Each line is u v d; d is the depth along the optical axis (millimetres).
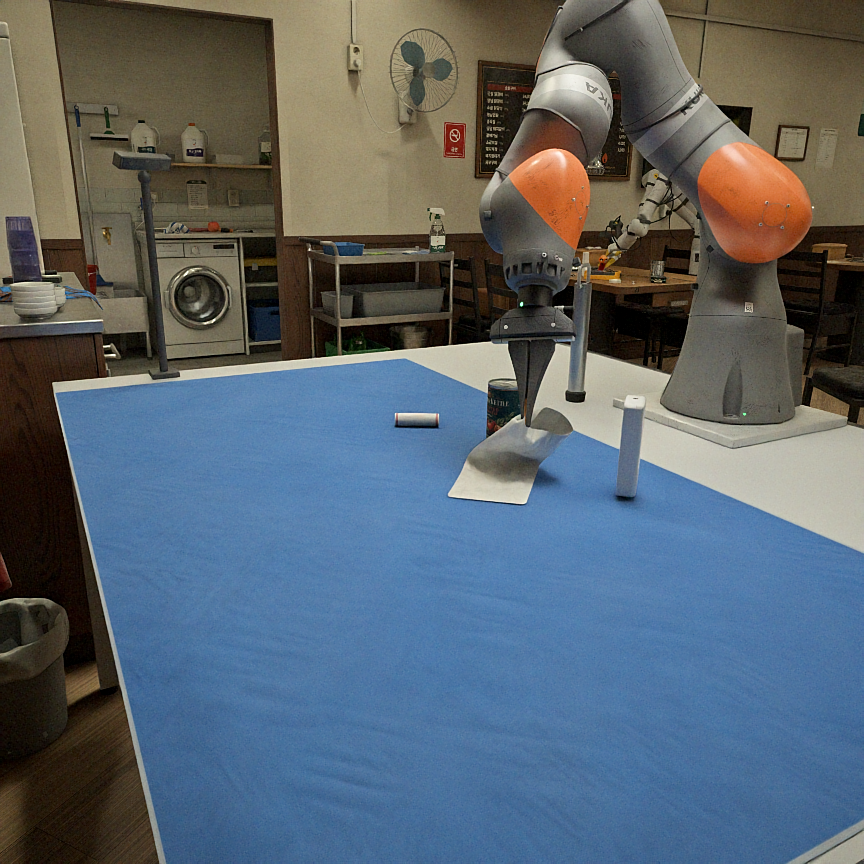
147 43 5432
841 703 637
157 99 5553
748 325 1330
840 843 502
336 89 4212
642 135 1299
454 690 646
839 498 1071
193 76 5620
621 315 5247
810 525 982
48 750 1686
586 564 868
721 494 1077
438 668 676
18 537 1829
